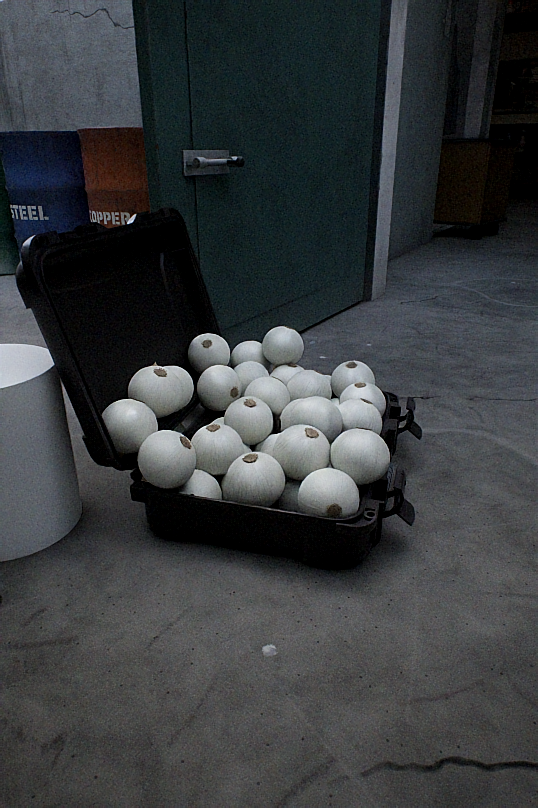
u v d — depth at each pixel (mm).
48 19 2421
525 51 6341
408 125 2742
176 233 1091
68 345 734
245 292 1430
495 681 602
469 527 847
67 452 826
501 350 1588
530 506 895
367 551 760
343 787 503
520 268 2667
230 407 932
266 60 1301
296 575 755
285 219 1516
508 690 592
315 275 1729
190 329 1145
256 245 1426
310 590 729
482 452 1056
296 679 607
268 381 987
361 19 1631
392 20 1771
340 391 1053
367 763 523
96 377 851
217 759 528
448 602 708
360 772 515
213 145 1209
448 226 4137
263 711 573
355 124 1739
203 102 1156
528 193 6834
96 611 700
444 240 3506
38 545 803
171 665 625
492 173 3376
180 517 793
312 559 754
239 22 1196
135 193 2024
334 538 730
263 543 773
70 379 739
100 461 801
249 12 1216
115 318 920
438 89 3028
